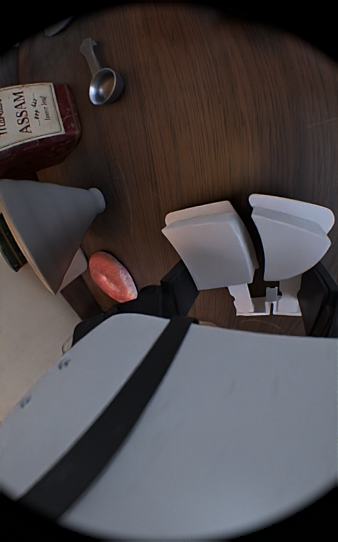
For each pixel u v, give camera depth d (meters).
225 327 0.168
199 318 0.186
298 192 0.058
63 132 0.085
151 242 0.150
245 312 0.111
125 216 0.147
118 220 0.157
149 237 0.147
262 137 0.051
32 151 0.076
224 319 0.160
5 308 0.235
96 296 0.407
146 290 0.085
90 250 0.244
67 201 0.099
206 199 0.094
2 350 0.224
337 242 0.055
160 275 0.175
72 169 0.144
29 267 0.278
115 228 0.168
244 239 0.068
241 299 0.106
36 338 0.315
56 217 0.087
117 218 0.156
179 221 0.093
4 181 0.056
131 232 0.157
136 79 0.052
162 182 0.103
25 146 0.067
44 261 0.080
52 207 0.084
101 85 0.057
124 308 0.080
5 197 0.053
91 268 0.213
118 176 0.119
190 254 0.086
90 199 0.128
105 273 0.199
